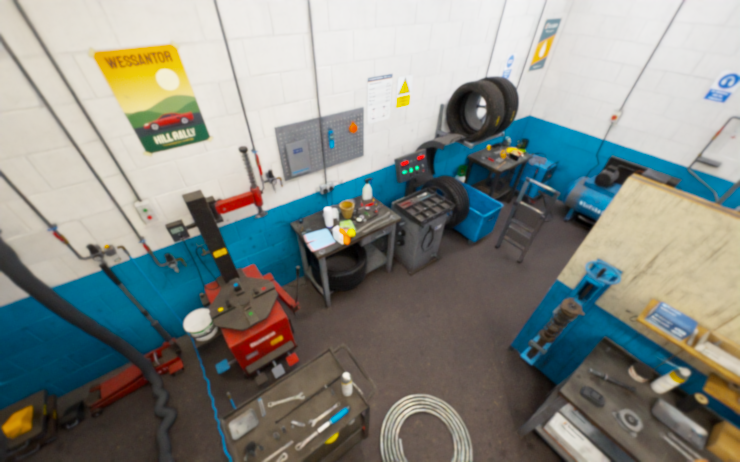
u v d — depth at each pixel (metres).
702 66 3.198
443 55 3.037
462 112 3.613
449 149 4.020
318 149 2.764
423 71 2.996
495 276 3.711
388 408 2.565
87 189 1.885
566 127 4.477
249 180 2.518
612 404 1.785
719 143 3.318
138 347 2.782
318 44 2.239
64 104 1.619
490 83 3.094
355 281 3.202
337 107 2.635
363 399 1.854
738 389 1.570
